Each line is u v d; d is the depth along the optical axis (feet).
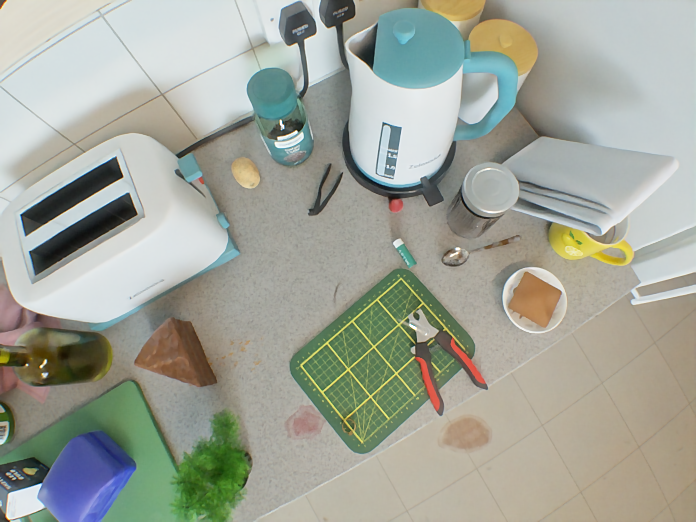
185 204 1.448
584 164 1.560
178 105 1.817
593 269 1.885
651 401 4.453
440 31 1.342
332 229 1.969
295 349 1.827
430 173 1.897
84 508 1.371
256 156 2.081
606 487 4.227
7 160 1.494
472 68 1.382
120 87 1.542
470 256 1.917
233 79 1.860
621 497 4.185
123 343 1.850
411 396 1.752
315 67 2.088
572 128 1.882
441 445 4.426
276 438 1.731
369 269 1.913
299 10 1.507
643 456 4.293
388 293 1.870
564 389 4.536
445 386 1.769
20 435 1.738
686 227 1.517
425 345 1.768
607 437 4.374
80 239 1.464
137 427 1.713
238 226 1.985
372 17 1.953
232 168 1.925
